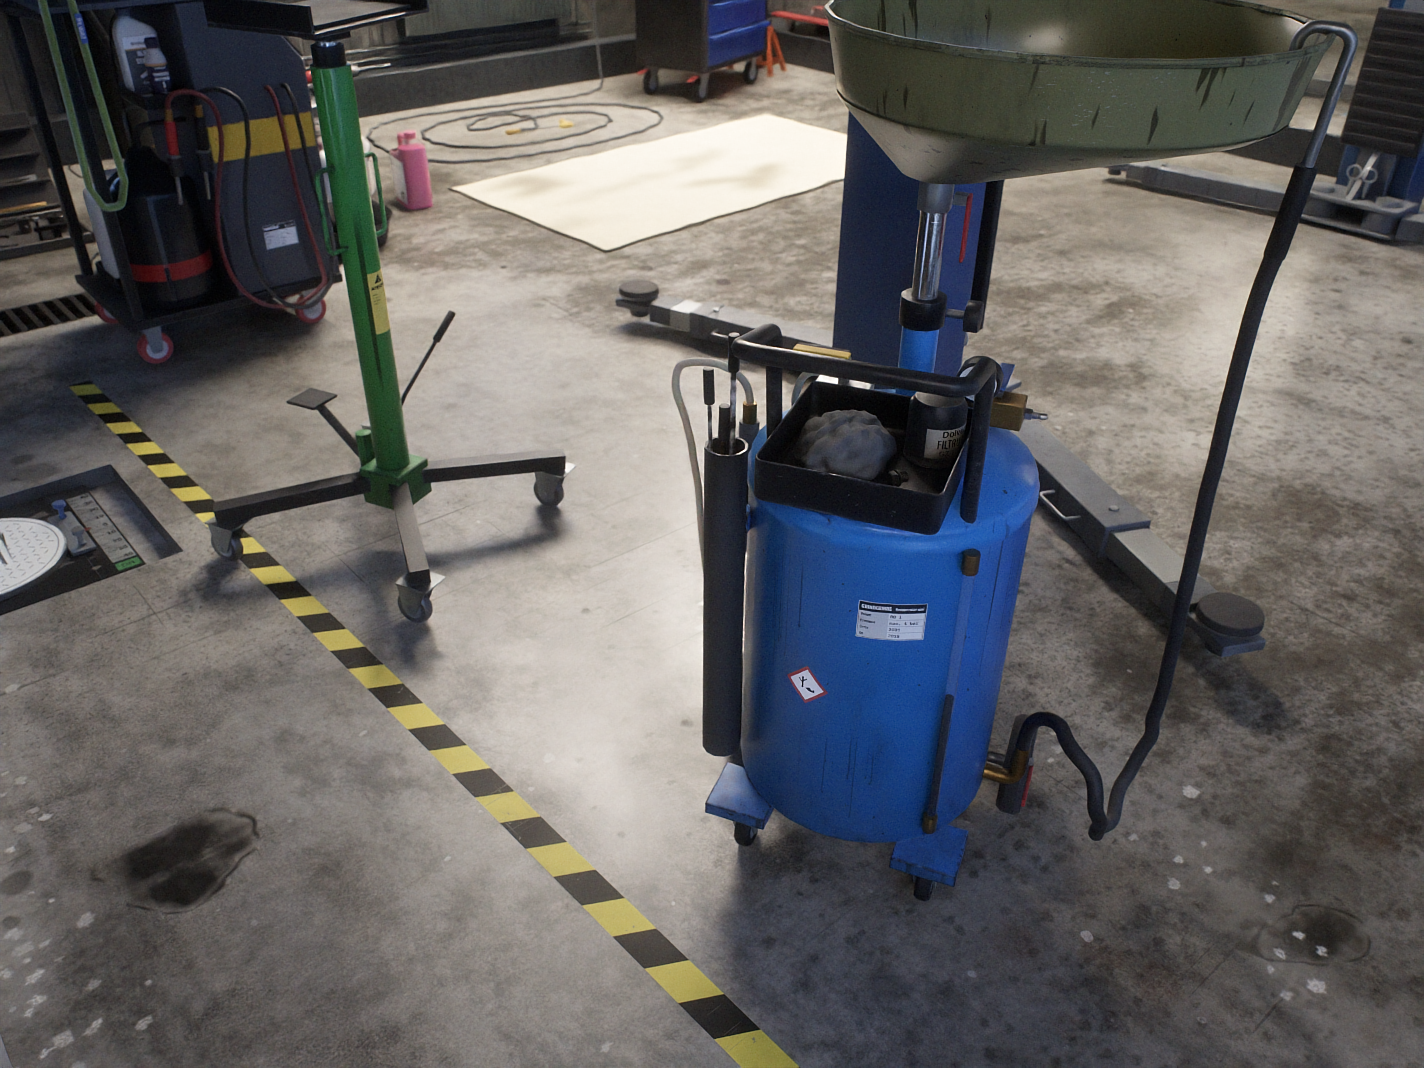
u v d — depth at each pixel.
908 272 2.810
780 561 1.578
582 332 3.739
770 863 1.908
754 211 4.811
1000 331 3.778
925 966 1.746
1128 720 2.210
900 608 1.523
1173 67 1.140
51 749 2.117
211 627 2.425
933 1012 1.680
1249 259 4.377
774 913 1.825
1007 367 1.652
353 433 3.148
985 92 1.199
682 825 1.977
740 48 6.527
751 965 1.744
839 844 1.945
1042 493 2.772
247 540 2.701
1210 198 5.023
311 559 2.639
